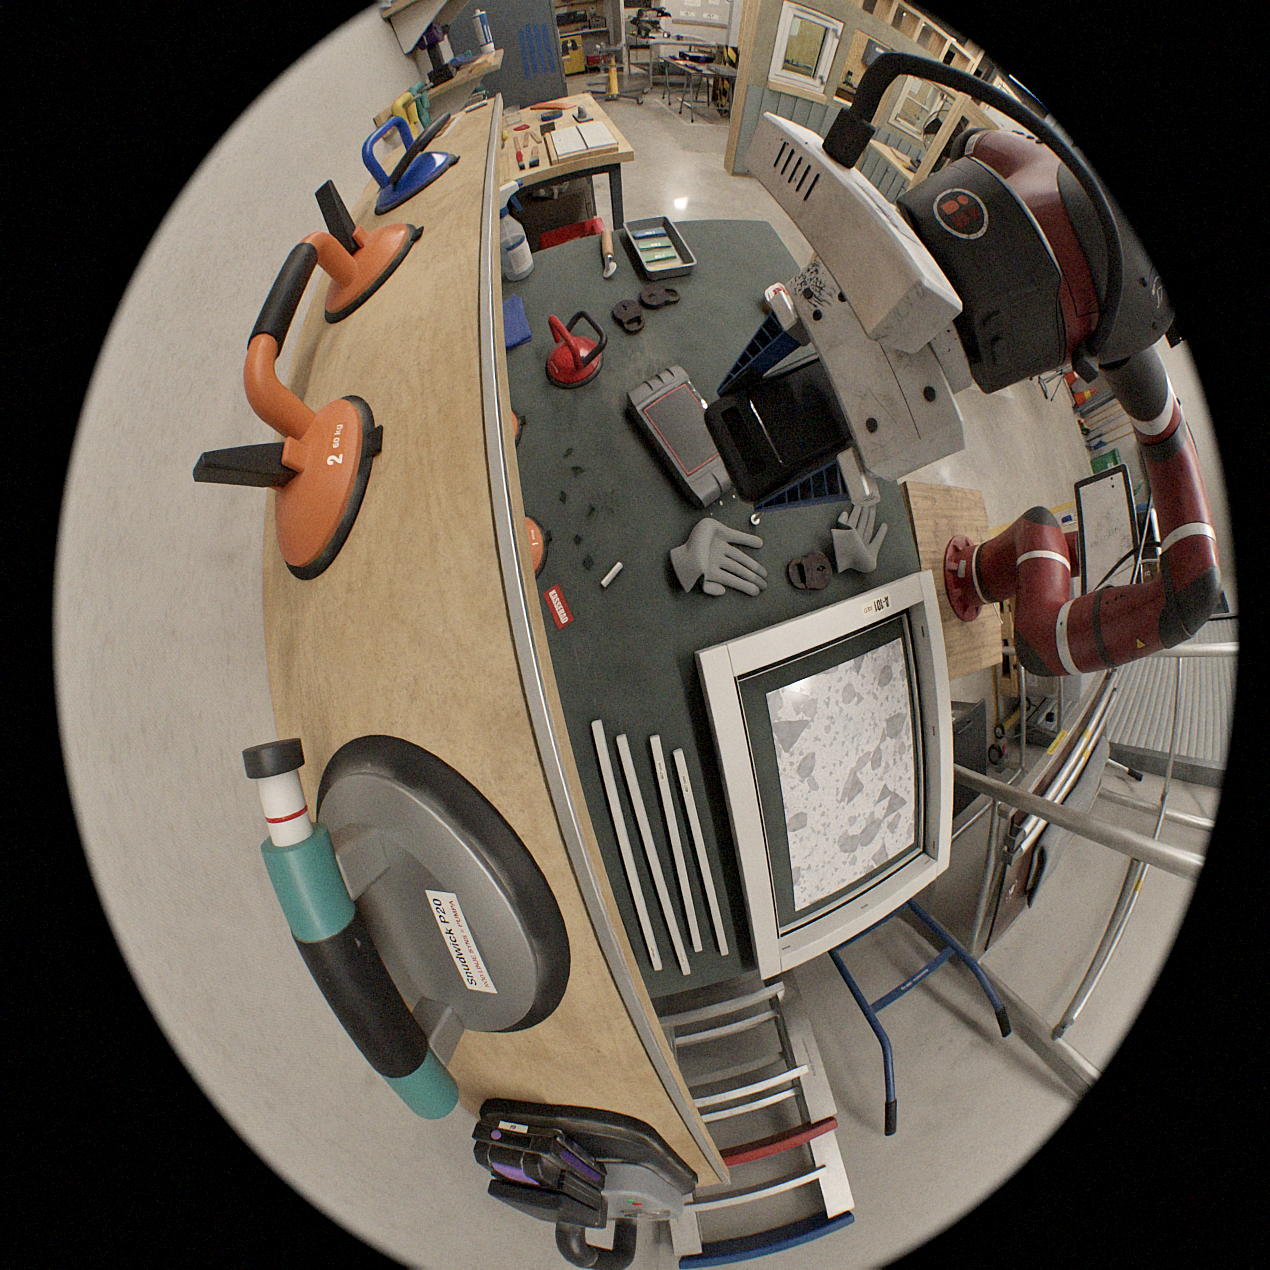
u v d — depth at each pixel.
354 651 0.151
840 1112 0.339
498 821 0.144
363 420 0.150
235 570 0.126
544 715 0.144
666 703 0.557
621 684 0.558
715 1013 0.655
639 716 0.556
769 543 0.563
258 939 0.068
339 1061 0.068
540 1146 0.087
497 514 0.147
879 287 0.051
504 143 0.582
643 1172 0.102
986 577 0.543
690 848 0.549
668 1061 0.144
